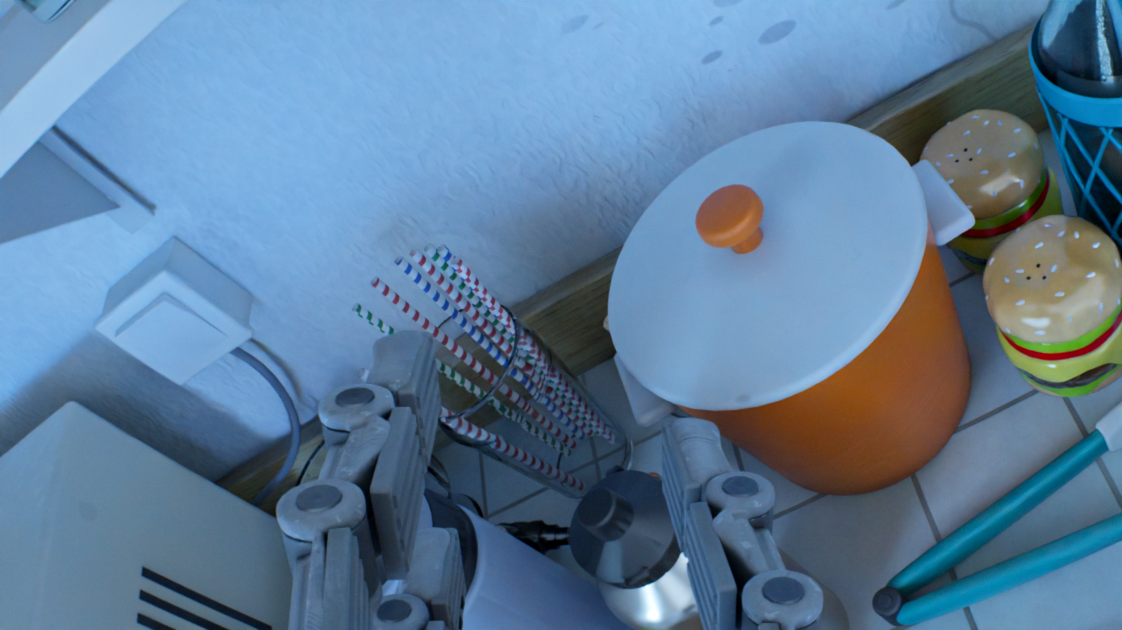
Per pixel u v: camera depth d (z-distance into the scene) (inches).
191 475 25.39
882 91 25.10
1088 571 19.48
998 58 24.02
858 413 19.38
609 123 24.07
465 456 30.02
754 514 8.09
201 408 28.15
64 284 23.50
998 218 22.39
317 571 5.48
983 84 24.48
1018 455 21.65
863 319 17.83
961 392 22.17
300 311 26.27
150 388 27.04
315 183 23.34
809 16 22.98
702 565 7.56
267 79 20.93
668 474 9.12
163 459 24.65
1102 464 20.57
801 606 6.88
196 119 21.16
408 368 7.91
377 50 21.12
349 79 21.48
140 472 23.63
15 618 18.60
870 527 22.46
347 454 6.78
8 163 11.62
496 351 24.91
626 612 17.04
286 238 24.34
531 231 26.07
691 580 8.18
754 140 21.81
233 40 19.99
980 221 22.56
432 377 8.43
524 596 17.76
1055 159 25.48
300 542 5.90
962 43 24.45
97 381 26.32
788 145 21.10
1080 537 19.03
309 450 29.33
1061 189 24.89
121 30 10.81
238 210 23.33
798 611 6.83
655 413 20.95
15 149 11.51
